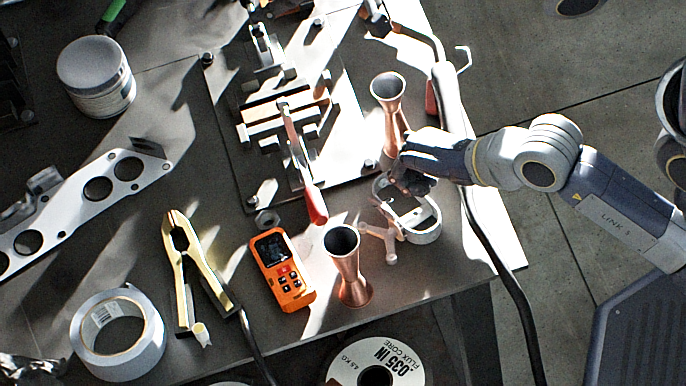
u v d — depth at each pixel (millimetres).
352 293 1703
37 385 1701
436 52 1878
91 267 1783
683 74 1310
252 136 1840
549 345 2634
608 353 2337
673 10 2999
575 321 2654
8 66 1891
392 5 1953
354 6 1958
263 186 1812
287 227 1788
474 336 1920
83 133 1888
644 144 2837
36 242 1808
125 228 1807
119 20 1942
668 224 1566
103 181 1847
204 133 1871
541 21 3014
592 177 1540
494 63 2969
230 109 1854
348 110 1861
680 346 2331
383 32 1647
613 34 2981
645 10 3005
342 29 1939
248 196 1806
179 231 1783
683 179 1383
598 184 1540
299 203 1804
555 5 1771
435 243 1758
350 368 2351
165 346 1716
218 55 1924
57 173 1833
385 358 2355
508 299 2689
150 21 1975
